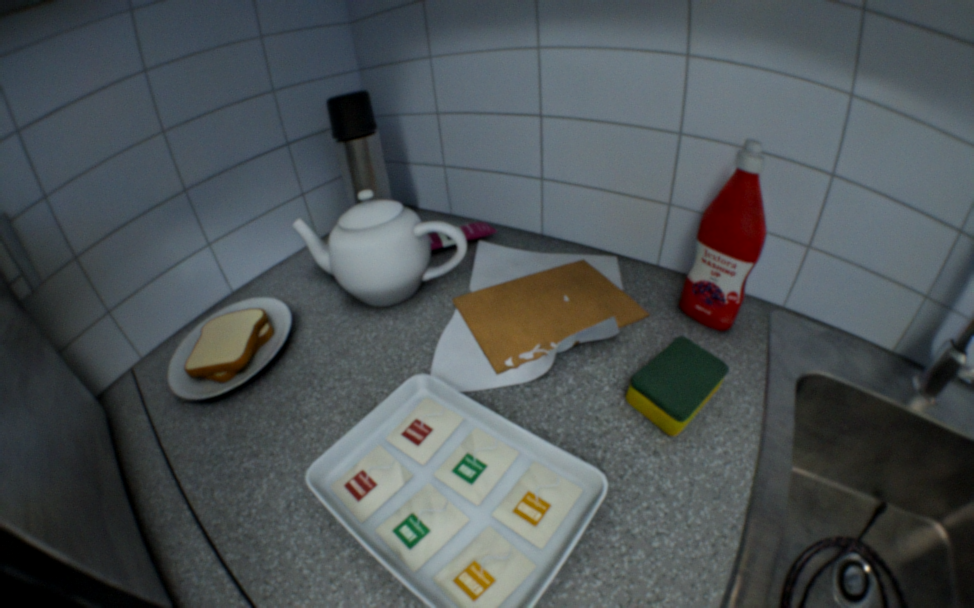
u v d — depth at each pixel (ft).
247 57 1.410
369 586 0.743
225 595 0.688
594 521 0.834
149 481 0.944
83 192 1.001
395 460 1.007
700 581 0.663
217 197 1.606
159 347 1.541
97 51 0.786
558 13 1.221
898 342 1.015
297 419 1.159
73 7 0.595
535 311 1.473
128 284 1.329
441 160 2.097
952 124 0.499
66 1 0.558
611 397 1.131
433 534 0.821
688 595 0.644
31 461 0.432
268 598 0.700
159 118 1.187
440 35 1.573
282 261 2.083
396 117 2.081
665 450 0.960
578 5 1.155
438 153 2.076
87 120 0.893
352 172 1.769
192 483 0.955
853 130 0.802
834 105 0.805
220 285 1.785
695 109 1.168
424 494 0.918
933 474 0.783
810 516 1.109
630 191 1.555
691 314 1.357
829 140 0.890
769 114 0.996
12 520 0.276
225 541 0.812
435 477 0.966
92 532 0.511
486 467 0.951
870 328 1.101
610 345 1.310
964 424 0.668
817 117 0.876
